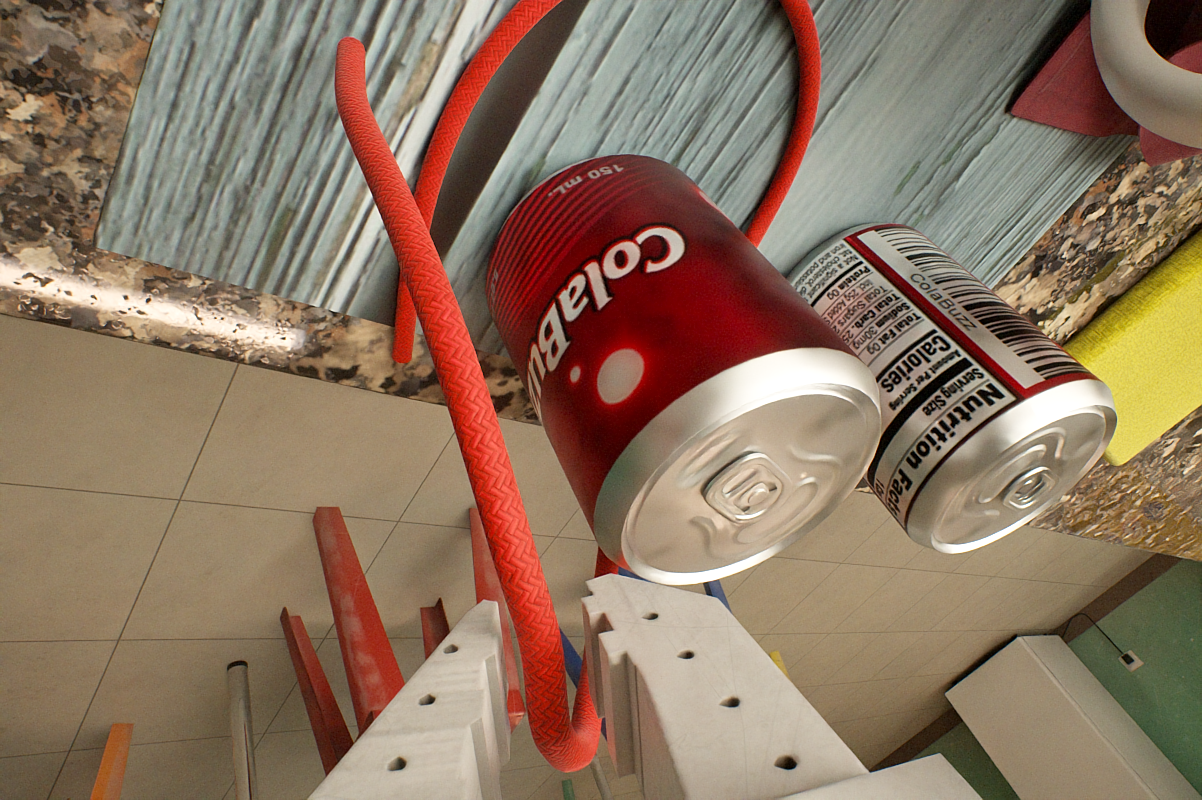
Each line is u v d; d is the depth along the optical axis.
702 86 0.191
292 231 0.175
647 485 0.142
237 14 0.142
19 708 1.461
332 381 0.210
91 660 1.449
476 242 0.196
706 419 0.134
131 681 1.536
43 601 1.302
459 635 0.096
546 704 0.095
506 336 0.188
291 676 1.745
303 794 2.167
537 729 0.097
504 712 0.096
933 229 0.264
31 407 1.055
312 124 0.161
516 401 0.243
